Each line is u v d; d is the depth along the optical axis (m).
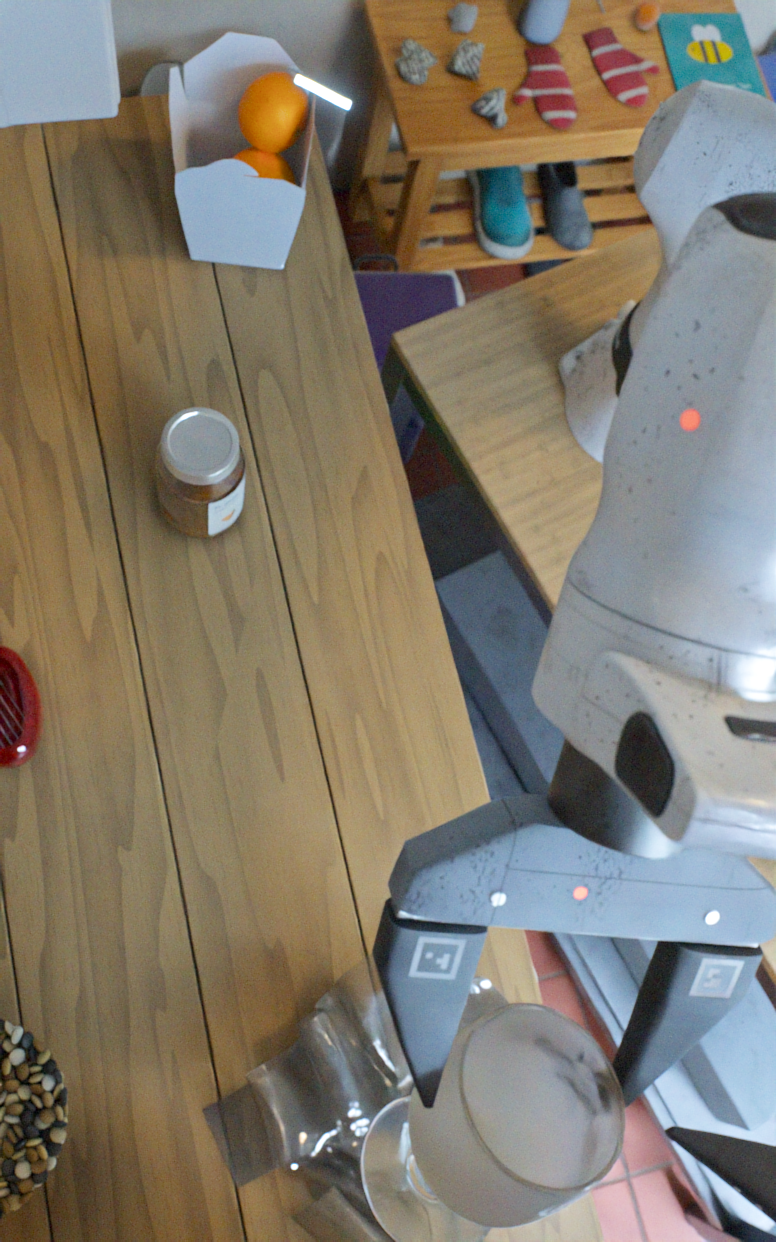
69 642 0.835
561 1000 1.660
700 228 0.311
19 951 0.765
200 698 0.838
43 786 0.801
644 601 0.321
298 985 0.787
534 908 0.380
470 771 0.854
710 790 0.285
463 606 1.553
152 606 0.853
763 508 0.300
